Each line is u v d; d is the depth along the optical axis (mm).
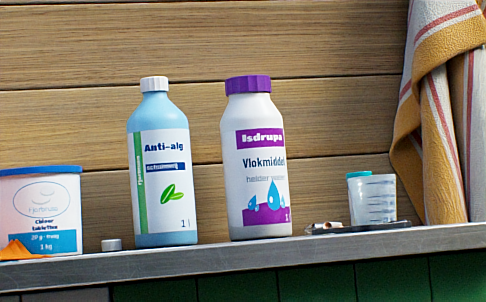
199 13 1776
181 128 1626
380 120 1849
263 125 1652
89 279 1216
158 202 1601
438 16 1776
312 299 1329
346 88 1837
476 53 1782
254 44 1798
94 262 1219
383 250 1317
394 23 1872
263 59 1800
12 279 1193
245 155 1647
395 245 1322
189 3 1774
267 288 1314
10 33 1688
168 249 1245
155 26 1754
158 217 1600
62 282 1207
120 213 1712
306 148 1808
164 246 1599
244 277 1308
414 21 1800
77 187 1568
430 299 1373
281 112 1801
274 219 1644
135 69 1738
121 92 1729
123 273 1227
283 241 1283
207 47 1775
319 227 1526
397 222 1381
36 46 1698
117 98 1726
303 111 1812
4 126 1673
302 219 1795
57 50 1706
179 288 1284
